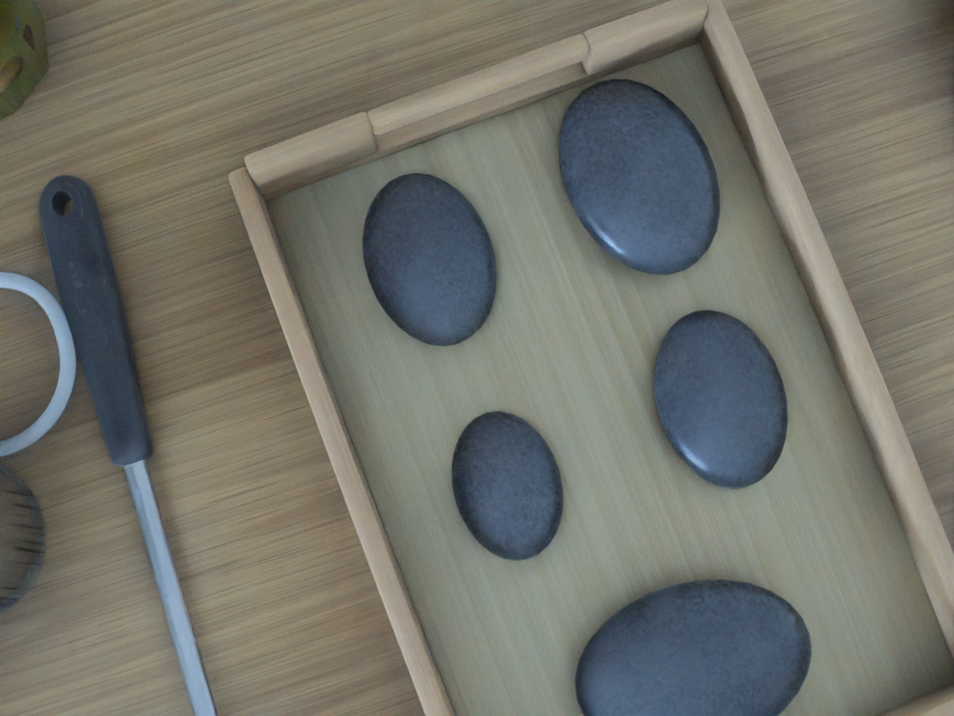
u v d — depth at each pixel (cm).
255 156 62.4
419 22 68.1
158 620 64.3
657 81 66.7
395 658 64.0
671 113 64.3
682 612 60.9
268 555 64.7
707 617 60.8
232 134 67.4
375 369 65.0
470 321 63.4
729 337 62.8
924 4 67.9
